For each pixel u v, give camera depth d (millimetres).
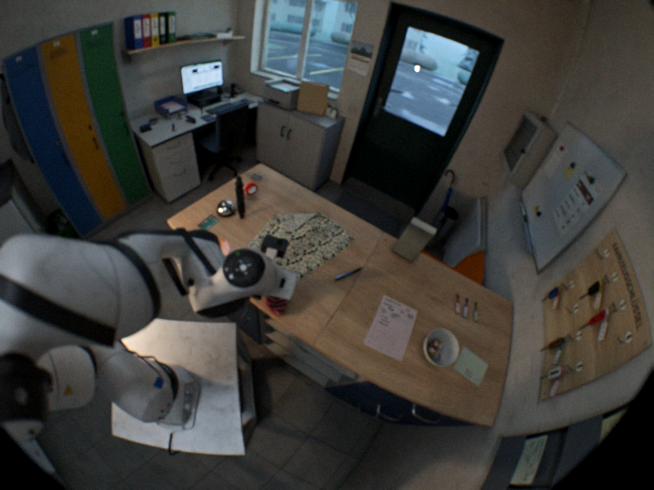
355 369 567
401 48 1926
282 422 975
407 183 2614
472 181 1911
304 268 829
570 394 188
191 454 674
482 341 633
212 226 908
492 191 1775
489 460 235
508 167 1325
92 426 537
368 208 2610
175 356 546
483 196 1900
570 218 612
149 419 204
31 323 72
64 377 122
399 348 625
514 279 869
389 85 2186
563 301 452
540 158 1046
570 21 738
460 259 1547
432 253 2216
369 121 2519
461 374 540
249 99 2736
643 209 210
